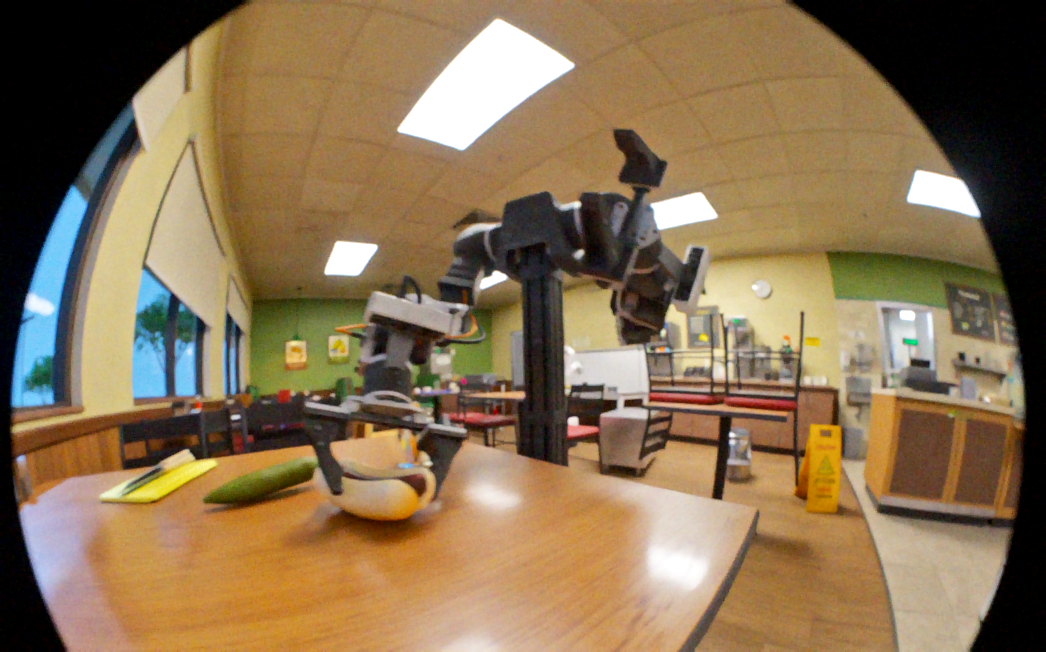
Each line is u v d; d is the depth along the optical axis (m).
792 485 1.984
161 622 0.068
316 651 0.104
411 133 1.507
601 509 0.294
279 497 0.303
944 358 1.098
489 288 6.198
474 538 0.244
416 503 0.254
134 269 0.481
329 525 0.250
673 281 0.343
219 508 0.243
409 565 0.199
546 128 1.608
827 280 2.465
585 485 0.368
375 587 0.169
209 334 1.915
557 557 0.212
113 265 0.313
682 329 4.424
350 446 0.616
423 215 2.937
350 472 0.289
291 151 1.310
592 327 5.774
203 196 0.951
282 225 2.361
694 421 3.821
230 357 3.078
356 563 0.194
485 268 0.607
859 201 1.132
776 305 3.181
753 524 0.223
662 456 3.330
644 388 4.233
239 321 3.185
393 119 1.339
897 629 0.315
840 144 0.676
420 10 0.429
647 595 0.158
